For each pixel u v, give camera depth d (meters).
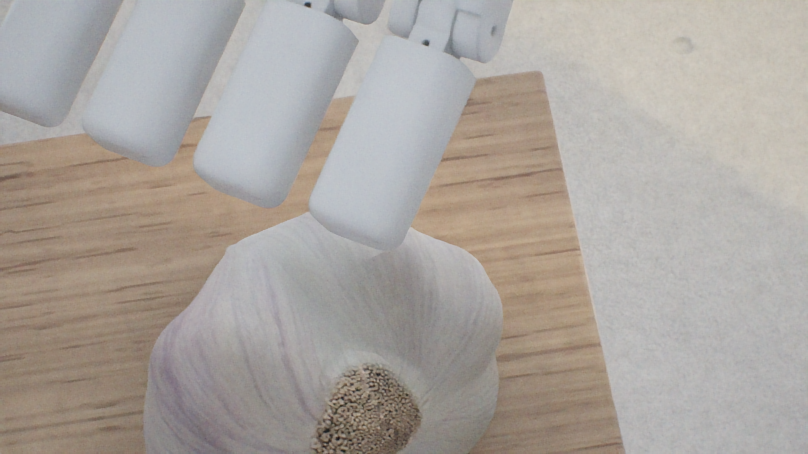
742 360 1.342
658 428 1.324
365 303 0.409
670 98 1.417
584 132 1.406
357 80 1.422
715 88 1.420
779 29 1.438
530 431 0.452
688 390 1.334
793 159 1.399
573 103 1.415
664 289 1.362
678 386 1.335
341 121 0.481
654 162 1.398
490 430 0.452
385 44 0.338
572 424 0.452
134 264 0.467
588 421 0.453
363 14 0.346
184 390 0.400
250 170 0.337
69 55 0.355
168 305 0.463
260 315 0.405
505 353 0.459
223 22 0.352
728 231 1.378
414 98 0.333
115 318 0.462
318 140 0.479
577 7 1.444
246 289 0.410
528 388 0.455
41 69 0.353
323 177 0.334
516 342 0.460
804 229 1.379
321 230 0.416
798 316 1.354
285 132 0.339
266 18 0.344
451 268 0.415
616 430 0.452
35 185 0.474
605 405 0.454
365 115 0.334
